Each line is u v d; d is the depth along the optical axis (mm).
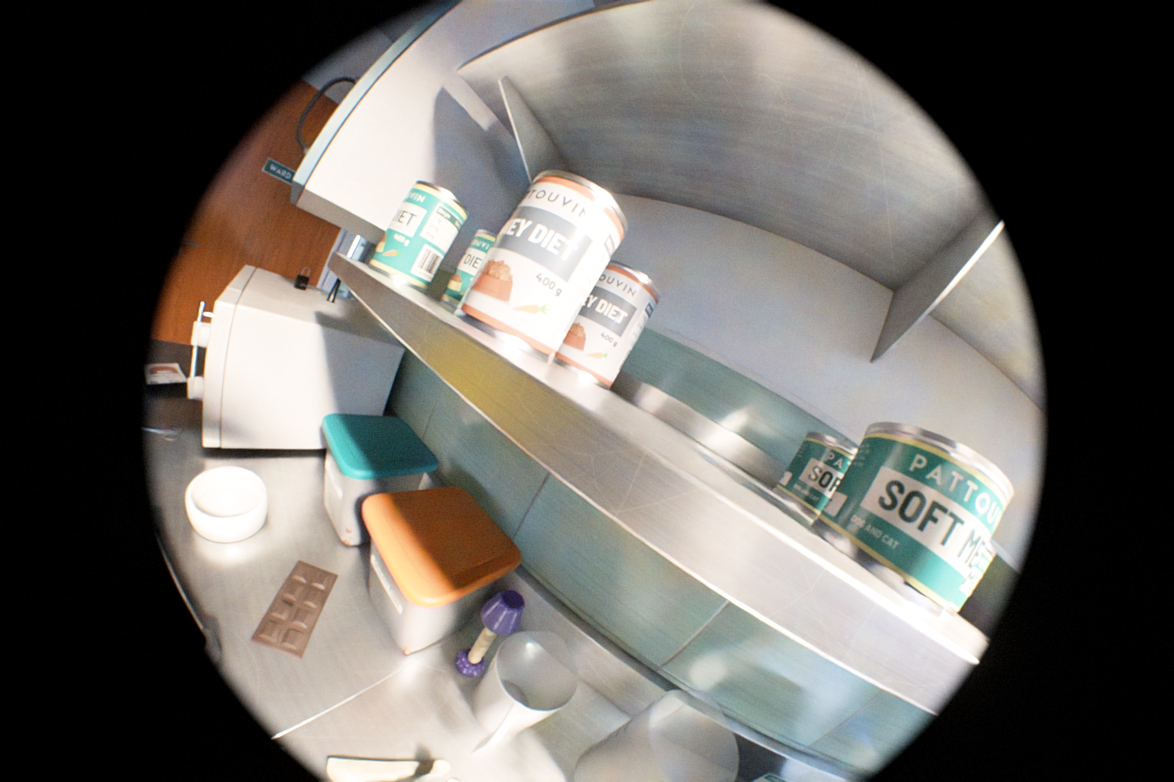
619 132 237
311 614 193
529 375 81
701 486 60
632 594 326
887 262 187
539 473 391
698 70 123
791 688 225
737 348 295
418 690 202
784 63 84
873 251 190
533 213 131
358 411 464
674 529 62
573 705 274
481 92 217
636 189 337
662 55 121
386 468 307
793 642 237
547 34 123
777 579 51
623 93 177
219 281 665
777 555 52
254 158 494
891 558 60
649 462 65
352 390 434
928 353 194
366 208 260
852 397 238
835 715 188
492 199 407
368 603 261
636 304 230
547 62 158
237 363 230
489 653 299
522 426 81
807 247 259
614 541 341
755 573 53
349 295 827
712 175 242
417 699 192
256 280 304
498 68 174
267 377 282
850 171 135
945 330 182
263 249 805
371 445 323
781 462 264
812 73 80
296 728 89
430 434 502
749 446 279
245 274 294
